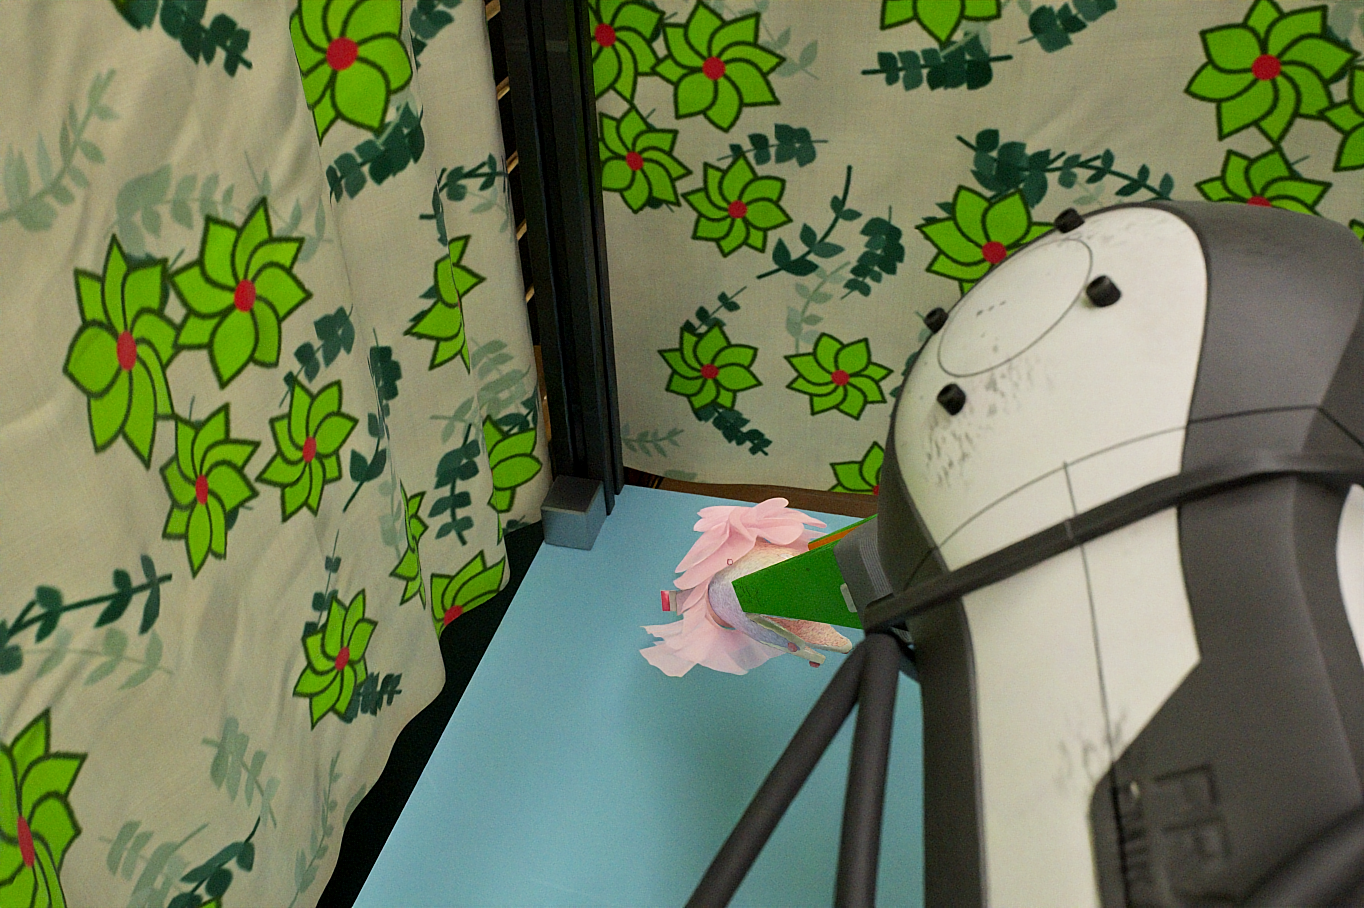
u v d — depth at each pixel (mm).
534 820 654
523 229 1213
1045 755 148
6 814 382
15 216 360
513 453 816
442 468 714
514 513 846
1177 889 125
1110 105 651
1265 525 148
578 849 638
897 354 795
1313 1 600
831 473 870
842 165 720
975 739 160
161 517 453
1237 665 137
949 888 150
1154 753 136
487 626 1307
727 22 678
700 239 767
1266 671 134
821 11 666
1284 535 146
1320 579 145
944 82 673
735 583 488
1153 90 648
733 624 515
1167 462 162
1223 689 136
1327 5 597
